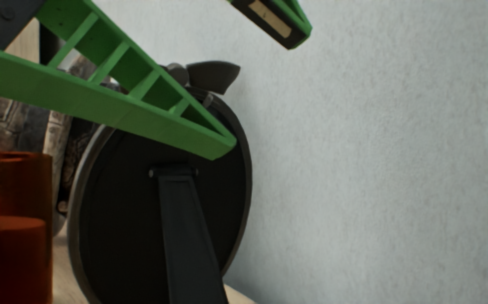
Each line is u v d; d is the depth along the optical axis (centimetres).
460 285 55.2
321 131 72.7
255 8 44.7
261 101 84.3
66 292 78.0
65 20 41.1
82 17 40.5
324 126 72.2
